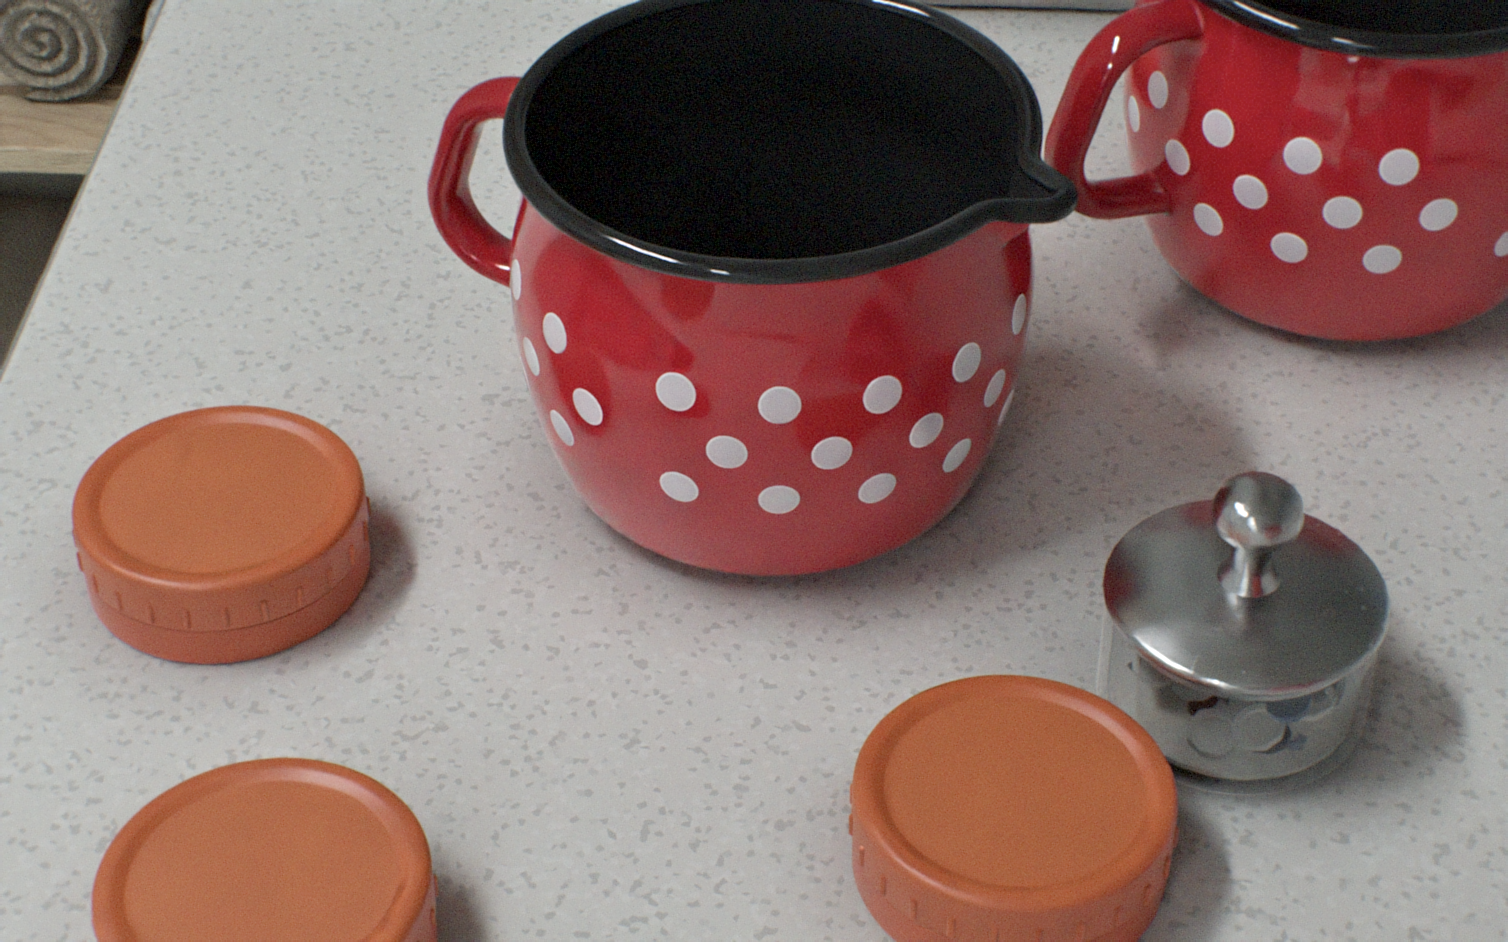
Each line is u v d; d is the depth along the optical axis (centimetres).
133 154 95.6
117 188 94.0
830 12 80.5
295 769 68.9
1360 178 80.9
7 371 86.3
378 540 80.0
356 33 101.8
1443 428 83.8
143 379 85.9
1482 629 76.9
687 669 75.8
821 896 69.4
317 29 102.0
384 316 88.4
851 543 76.6
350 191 93.8
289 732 74.0
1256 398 85.0
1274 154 81.5
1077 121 82.4
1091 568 78.9
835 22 80.7
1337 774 72.7
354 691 75.2
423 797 72.1
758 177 85.2
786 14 80.8
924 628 77.0
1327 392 85.2
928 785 68.5
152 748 73.6
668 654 76.3
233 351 87.0
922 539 79.9
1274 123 81.1
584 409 74.9
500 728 74.1
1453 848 70.6
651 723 74.2
